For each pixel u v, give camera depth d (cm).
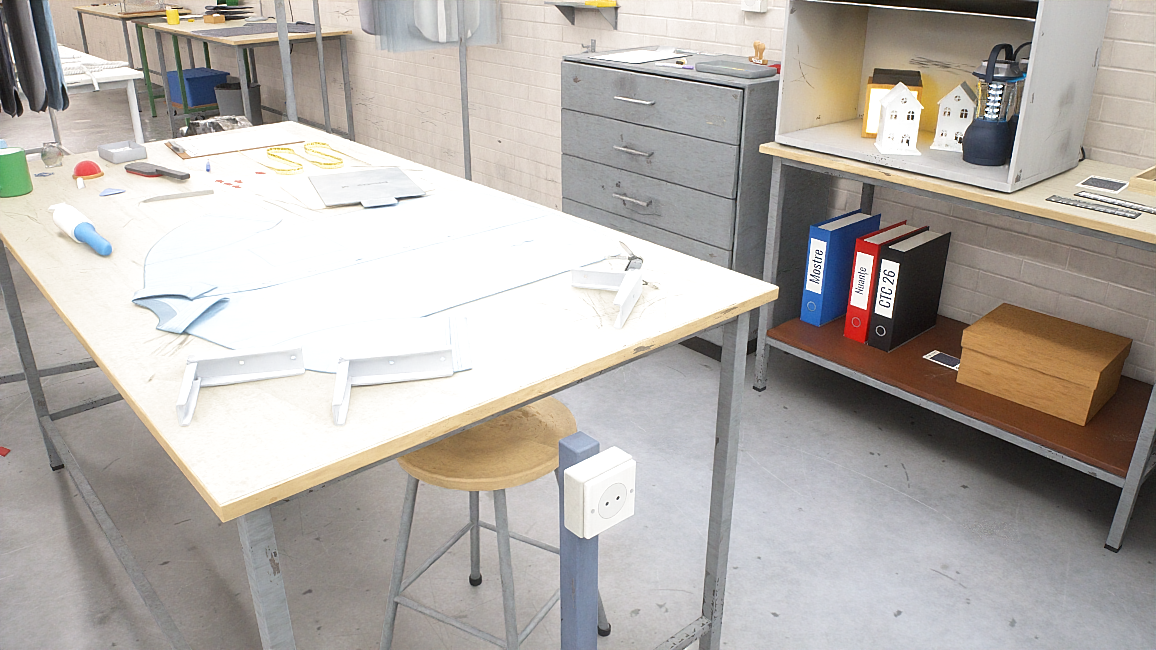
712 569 163.3
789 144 252.3
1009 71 212.8
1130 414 228.6
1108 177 226.0
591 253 154.4
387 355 109.0
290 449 97.0
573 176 333.4
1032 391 230.7
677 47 327.4
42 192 194.3
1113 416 227.7
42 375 272.8
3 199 189.5
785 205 295.6
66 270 148.5
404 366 111.8
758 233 290.3
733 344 144.1
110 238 164.1
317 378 112.4
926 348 265.8
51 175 208.2
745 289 140.1
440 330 124.9
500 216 173.9
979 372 240.2
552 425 161.0
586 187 329.5
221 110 629.0
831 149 242.2
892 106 231.8
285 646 101.9
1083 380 219.6
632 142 304.7
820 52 255.8
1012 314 249.1
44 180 204.0
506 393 109.1
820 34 253.2
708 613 167.6
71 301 135.8
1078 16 204.9
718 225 285.2
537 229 166.5
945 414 237.5
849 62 267.0
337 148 230.7
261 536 95.2
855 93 274.2
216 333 124.2
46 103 233.8
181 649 159.8
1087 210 198.3
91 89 350.6
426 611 165.4
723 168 277.2
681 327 127.8
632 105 299.9
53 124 500.3
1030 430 221.6
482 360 117.1
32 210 181.5
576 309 132.7
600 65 331.0
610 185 319.1
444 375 112.2
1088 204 201.7
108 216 177.0
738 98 265.3
